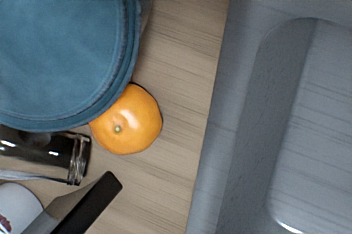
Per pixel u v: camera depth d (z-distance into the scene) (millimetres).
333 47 624
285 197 744
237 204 628
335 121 664
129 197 622
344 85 639
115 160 604
